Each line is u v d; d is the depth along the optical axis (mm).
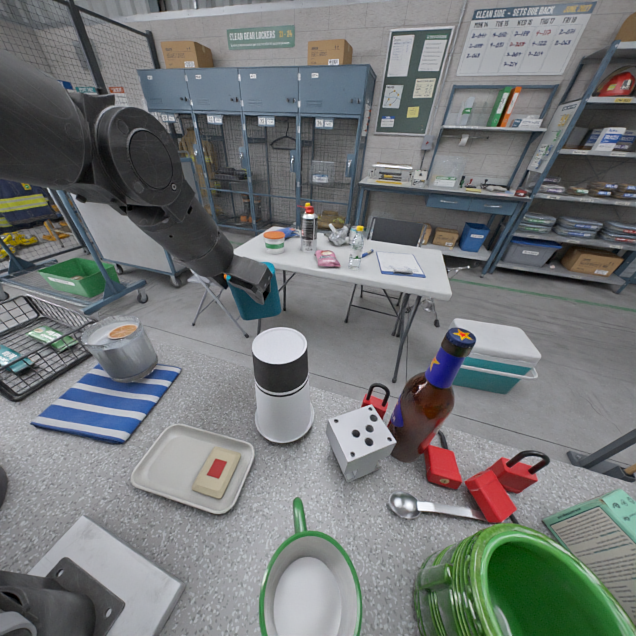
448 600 190
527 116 2529
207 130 3640
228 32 2919
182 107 3043
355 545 282
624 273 2983
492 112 2534
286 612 236
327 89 2504
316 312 2245
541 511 316
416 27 2445
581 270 2850
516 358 1392
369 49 2635
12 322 1960
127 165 154
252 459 337
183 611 238
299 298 2428
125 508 301
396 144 3027
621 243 2591
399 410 316
